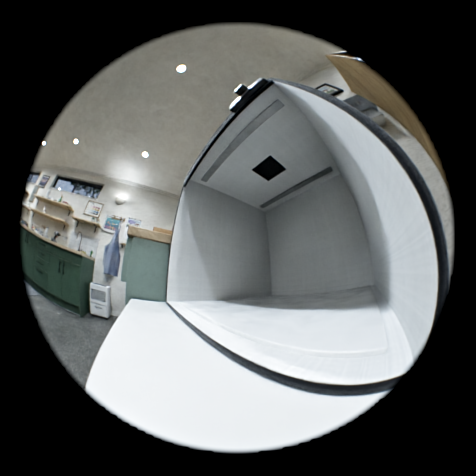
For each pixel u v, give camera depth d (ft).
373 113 0.521
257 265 1.618
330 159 0.992
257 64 1.592
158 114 3.242
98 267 4.499
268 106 0.612
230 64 1.627
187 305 0.748
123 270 0.882
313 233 1.360
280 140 0.903
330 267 1.121
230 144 0.952
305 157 1.040
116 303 4.631
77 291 2.367
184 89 2.457
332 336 0.193
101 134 2.738
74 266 2.571
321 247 1.251
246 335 0.305
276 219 1.852
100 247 4.845
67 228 3.253
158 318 0.481
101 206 5.204
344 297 0.584
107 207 5.511
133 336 0.234
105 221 5.299
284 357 0.179
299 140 0.871
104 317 3.442
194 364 0.185
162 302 0.932
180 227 1.151
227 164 1.189
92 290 3.349
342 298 0.574
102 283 4.424
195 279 1.100
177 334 0.344
